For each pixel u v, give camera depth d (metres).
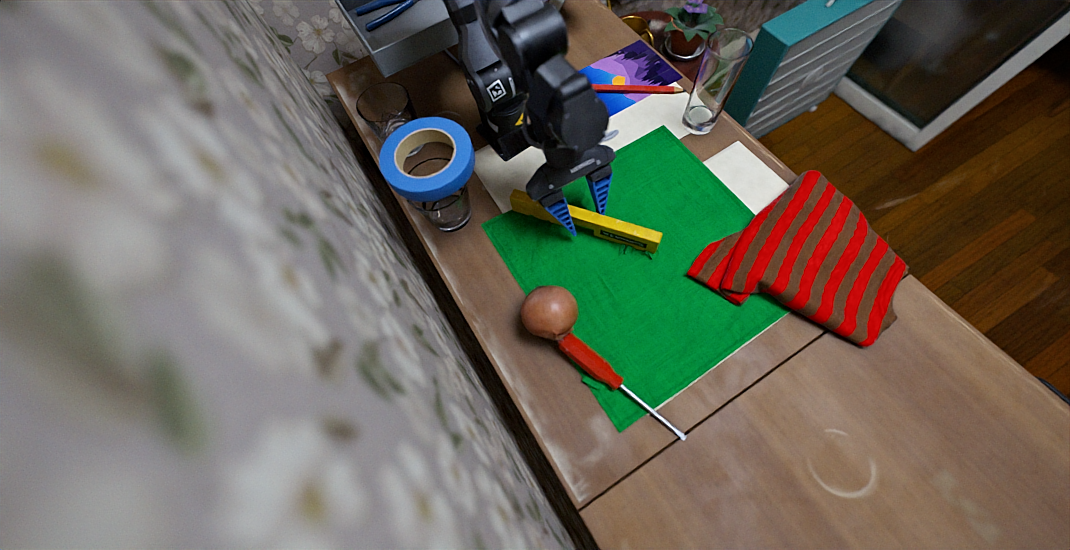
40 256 0.090
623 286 0.583
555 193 0.537
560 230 0.624
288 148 0.344
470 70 0.555
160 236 0.128
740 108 1.402
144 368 0.096
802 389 0.515
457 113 0.734
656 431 0.506
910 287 0.559
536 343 0.559
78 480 0.073
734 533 0.460
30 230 0.091
